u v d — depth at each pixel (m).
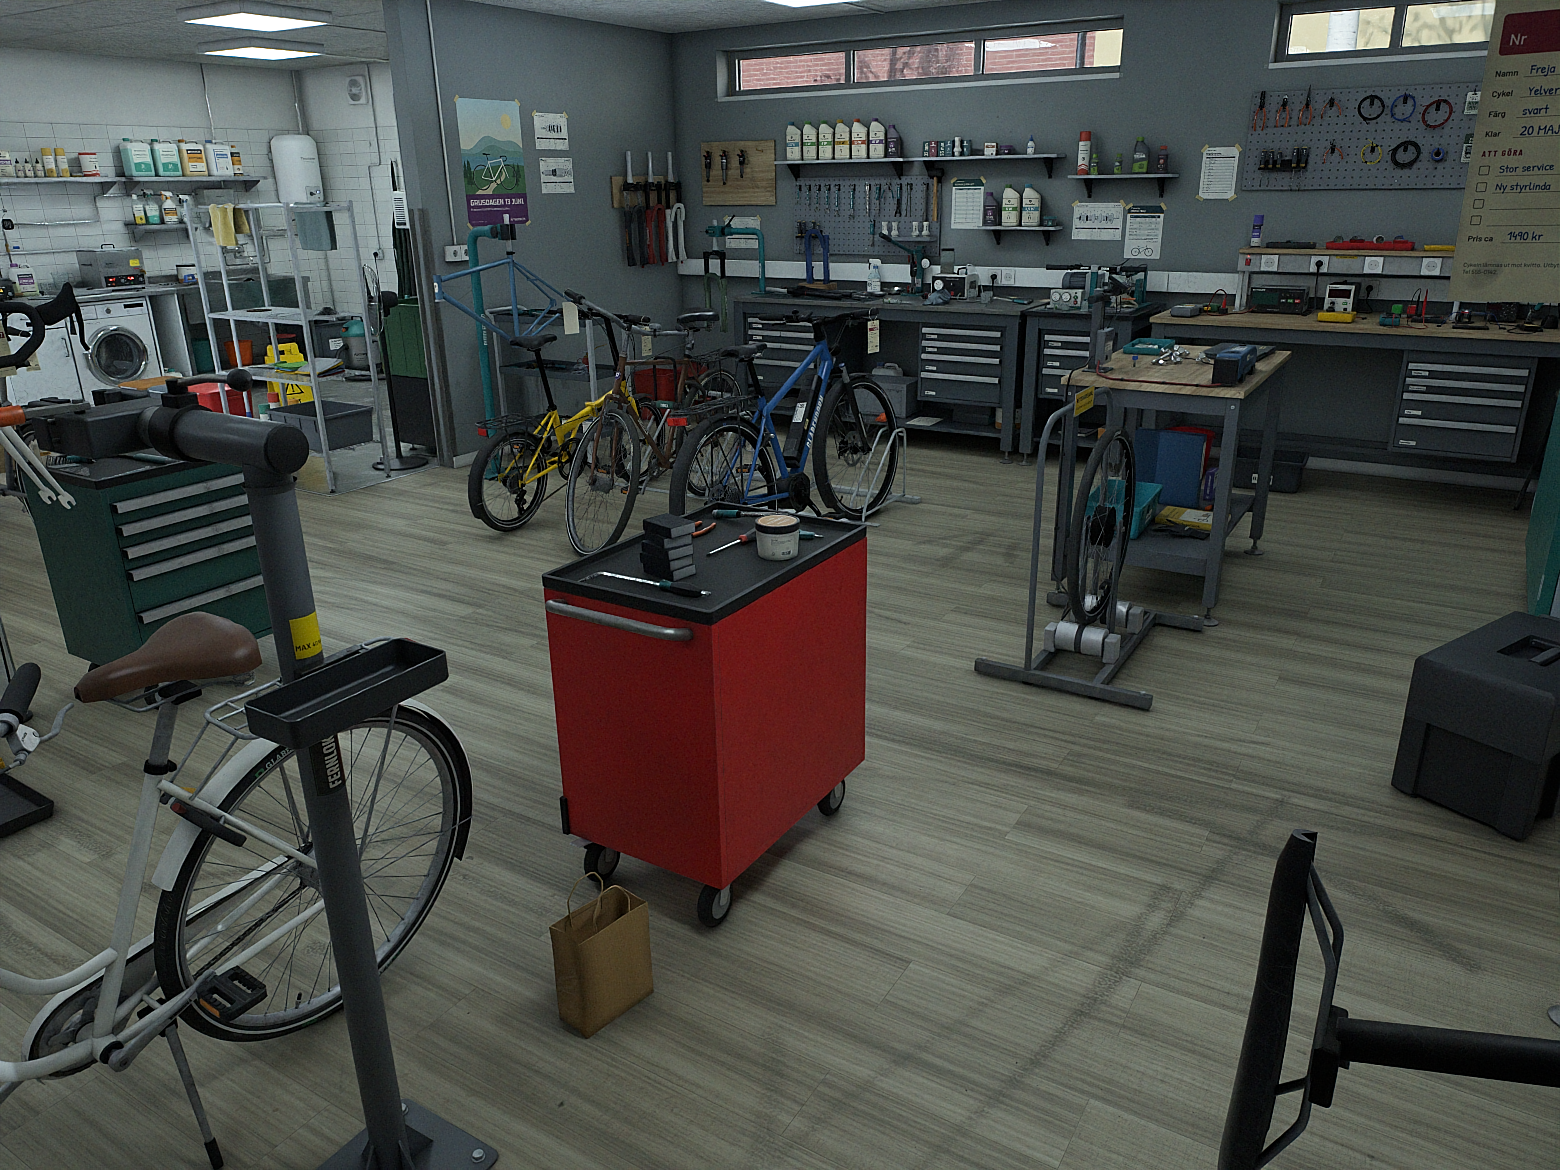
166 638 1.774
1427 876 2.693
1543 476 4.422
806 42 7.266
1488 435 5.301
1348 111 5.773
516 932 2.545
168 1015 1.864
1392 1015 2.252
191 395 1.537
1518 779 2.779
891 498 5.903
